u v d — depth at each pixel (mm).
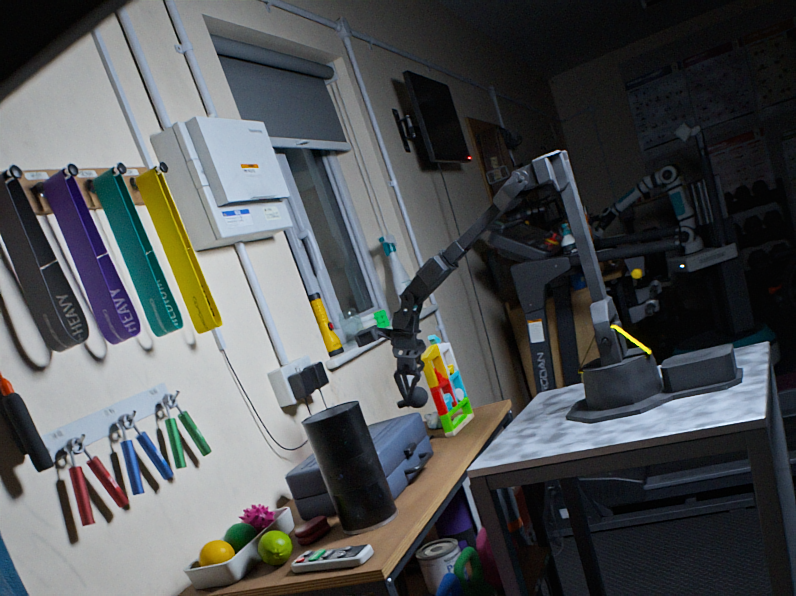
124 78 1374
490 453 1284
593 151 6775
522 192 1224
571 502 1642
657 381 1226
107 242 1269
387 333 1423
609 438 1121
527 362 3509
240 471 1501
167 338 1370
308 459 1402
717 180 3720
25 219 1046
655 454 1068
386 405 2173
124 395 1249
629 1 4789
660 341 5655
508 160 3716
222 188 1420
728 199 6299
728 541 2438
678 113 6318
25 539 1034
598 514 2842
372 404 2092
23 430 993
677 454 1051
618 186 6821
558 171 1142
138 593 1205
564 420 1311
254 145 1548
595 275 1192
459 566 1518
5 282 1069
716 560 2353
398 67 2829
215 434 1449
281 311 1743
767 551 1044
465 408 1669
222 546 1195
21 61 249
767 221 6158
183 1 1591
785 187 6231
